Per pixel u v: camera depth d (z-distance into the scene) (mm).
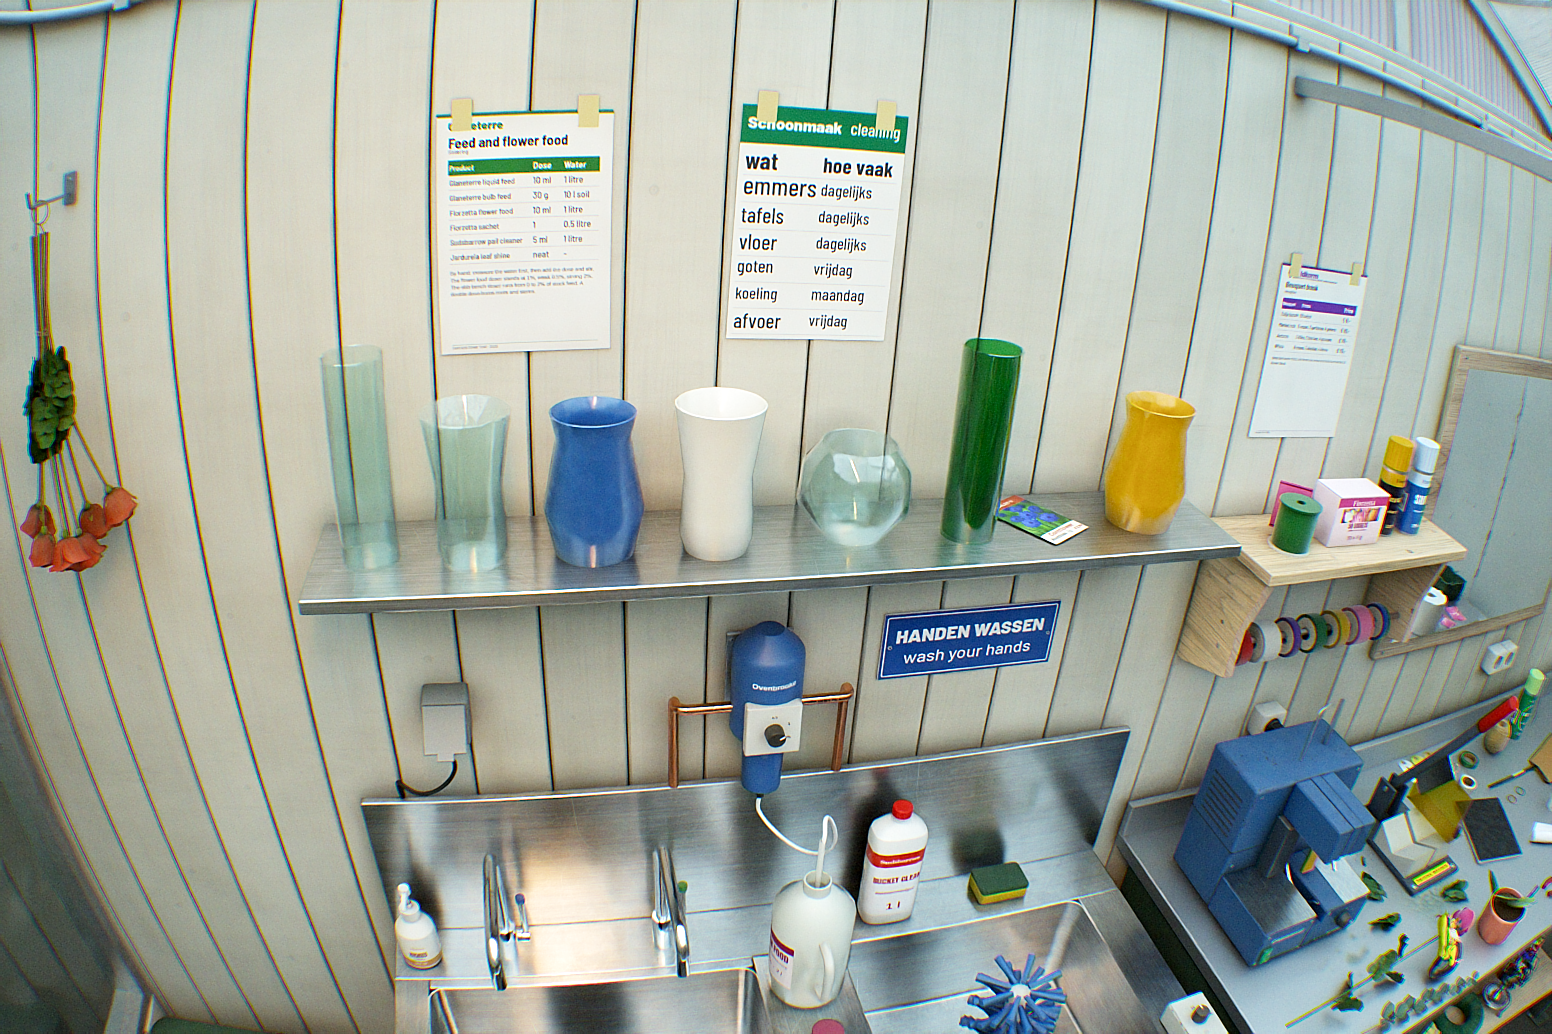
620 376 1276
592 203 1171
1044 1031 1419
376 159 1079
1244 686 1835
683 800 1550
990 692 1659
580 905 1599
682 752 1553
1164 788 1902
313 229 1092
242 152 1024
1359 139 1390
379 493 1255
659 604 1430
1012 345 1396
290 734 1368
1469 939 1493
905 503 1443
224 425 1158
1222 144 1342
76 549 985
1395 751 2067
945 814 1710
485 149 1110
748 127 1178
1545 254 1618
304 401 1177
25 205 930
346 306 1144
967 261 1326
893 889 1636
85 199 967
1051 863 1829
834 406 1367
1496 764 2033
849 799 1636
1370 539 1570
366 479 1243
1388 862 1746
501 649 1398
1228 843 1624
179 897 1443
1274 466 1619
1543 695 2292
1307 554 1512
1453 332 1615
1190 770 1899
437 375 1214
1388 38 1367
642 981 1525
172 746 1322
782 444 1373
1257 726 1858
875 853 1601
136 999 1461
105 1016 1880
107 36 880
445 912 1540
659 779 1565
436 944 1471
